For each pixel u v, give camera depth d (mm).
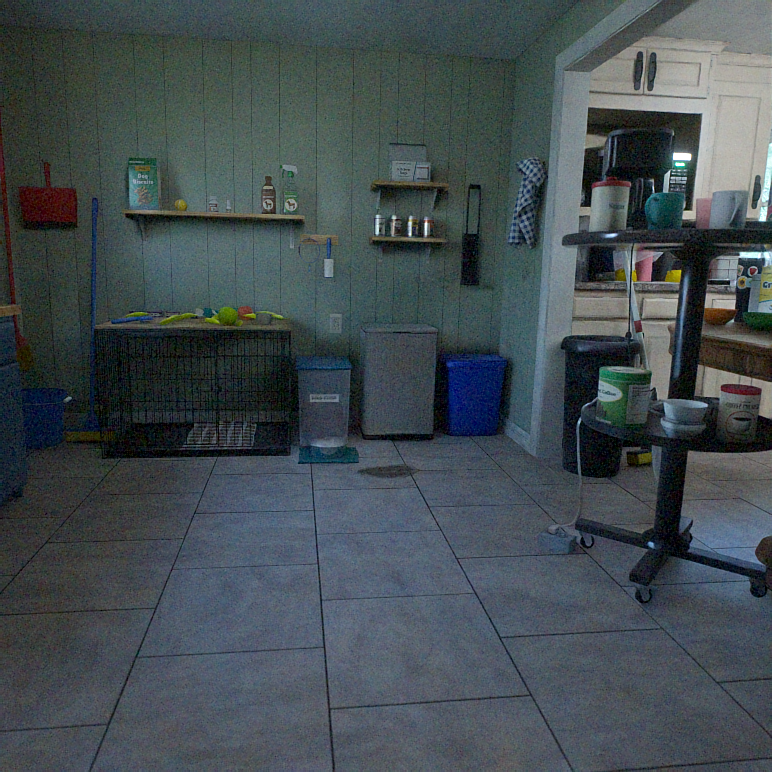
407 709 1395
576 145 3015
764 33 3130
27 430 3204
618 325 3309
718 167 3521
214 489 2721
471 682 1491
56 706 1380
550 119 3115
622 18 2406
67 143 3388
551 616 1783
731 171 3535
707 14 2916
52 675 1482
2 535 2223
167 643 1616
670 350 2406
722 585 1983
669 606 1851
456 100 3603
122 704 1391
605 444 2949
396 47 3448
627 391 1863
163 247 3547
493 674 1522
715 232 1519
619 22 2430
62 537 2218
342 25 3150
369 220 3664
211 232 3565
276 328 3113
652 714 1397
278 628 1694
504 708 1405
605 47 2627
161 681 1470
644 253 3337
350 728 1334
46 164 3353
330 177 3592
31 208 3367
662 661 1588
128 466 3000
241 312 3455
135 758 1240
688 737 1330
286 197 3461
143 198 3364
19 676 1476
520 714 1388
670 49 3248
